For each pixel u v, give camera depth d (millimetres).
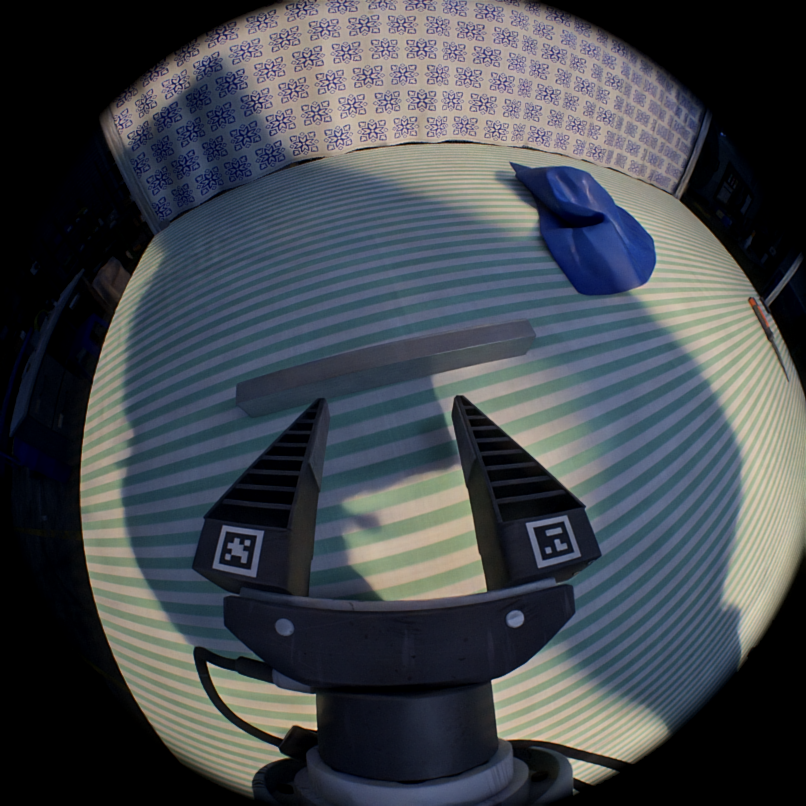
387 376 185
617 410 184
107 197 1532
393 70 248
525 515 111
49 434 614
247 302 233
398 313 220
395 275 238
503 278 236
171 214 361
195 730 64
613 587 133
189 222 340
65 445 763
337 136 358
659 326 220
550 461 172
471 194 306
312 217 289
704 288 265
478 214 283
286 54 157
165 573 138
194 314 234
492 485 109
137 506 157
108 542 139
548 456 173
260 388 168
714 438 168
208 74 119
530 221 281
